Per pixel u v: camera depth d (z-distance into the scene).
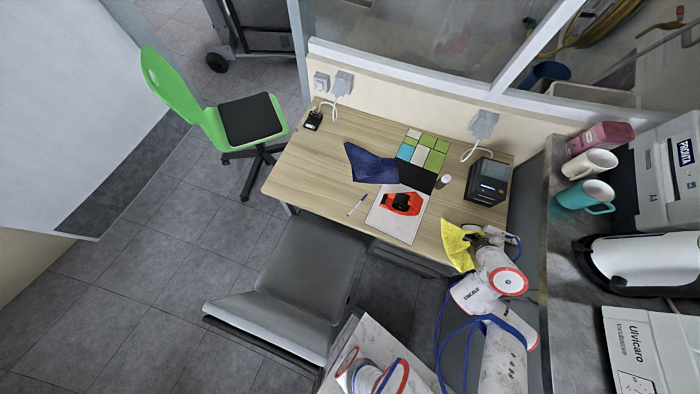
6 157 1.240
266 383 1.388
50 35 1.255
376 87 1.111
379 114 1.249
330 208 1.036
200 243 1.694
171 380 1.397
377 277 1.623
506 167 0.989
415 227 1.007
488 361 0.565
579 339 0.717
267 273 1.184
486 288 0.652
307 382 1.391
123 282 1.592
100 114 1.478
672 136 0.817
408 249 1.002
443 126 1.166
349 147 1.157
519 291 0.623
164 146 1.894
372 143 1.183
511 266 0.625
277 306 0.965
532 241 0.940
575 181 0.919
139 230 1.727
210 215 1.780
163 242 1.695
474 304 0.669
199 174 1.918
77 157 1.445
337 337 1.359
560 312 0.741
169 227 1.738
